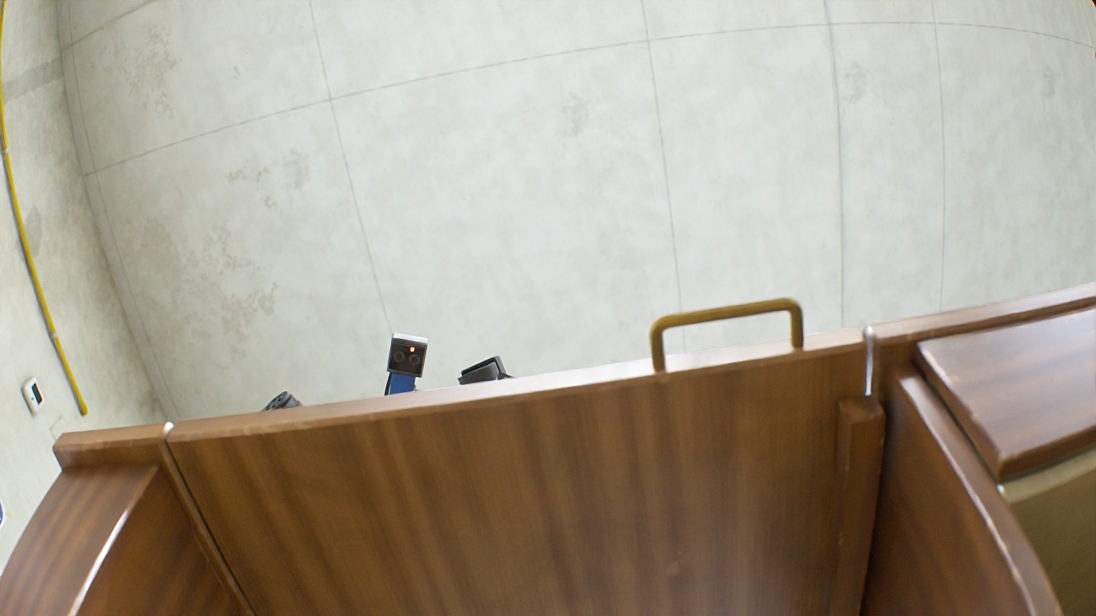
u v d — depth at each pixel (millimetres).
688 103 2658
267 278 2989
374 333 3091
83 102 2630
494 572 585
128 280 2999
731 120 2680
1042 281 2918
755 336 3068
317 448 535
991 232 2829
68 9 2423
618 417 517
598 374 519
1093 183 2678
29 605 378
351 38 2566
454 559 579
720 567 580
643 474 539
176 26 2515
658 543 568
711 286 2974
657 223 2865
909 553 469
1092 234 2794
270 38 2557
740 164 2753
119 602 442
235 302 3039
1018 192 2739
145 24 2500
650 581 587
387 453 535
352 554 581
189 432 540
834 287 2964
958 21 2438
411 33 2560
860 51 2536
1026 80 2510
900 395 473
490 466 538
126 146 2729
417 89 2652
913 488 459
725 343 3085
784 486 543
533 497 549
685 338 3077
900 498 487
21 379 2225
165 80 2612
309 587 601
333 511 561
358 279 2986
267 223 2884
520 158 2764
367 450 534
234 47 2567
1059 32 2368
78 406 2604
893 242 2869
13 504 2011
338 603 609
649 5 2504
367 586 597
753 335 3066
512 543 570
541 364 3141
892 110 2629
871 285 2956
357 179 2804
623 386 507
